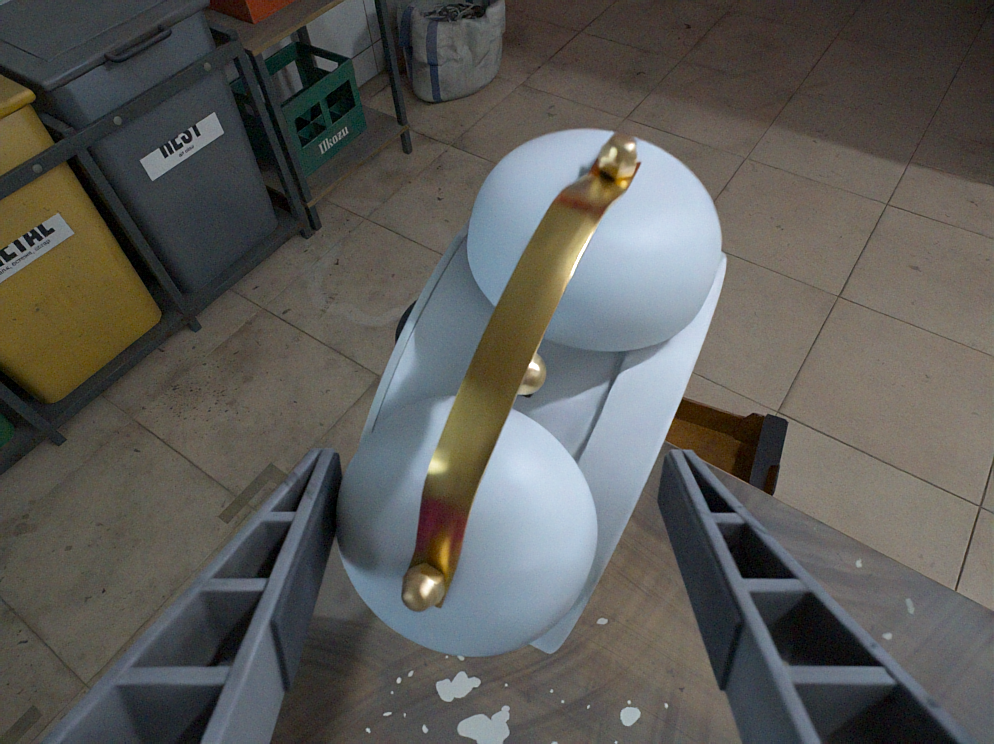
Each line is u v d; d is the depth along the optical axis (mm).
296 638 92
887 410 1414
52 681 1173
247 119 1772
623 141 103
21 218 1206
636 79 2219
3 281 1231
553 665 346
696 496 107
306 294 1704
